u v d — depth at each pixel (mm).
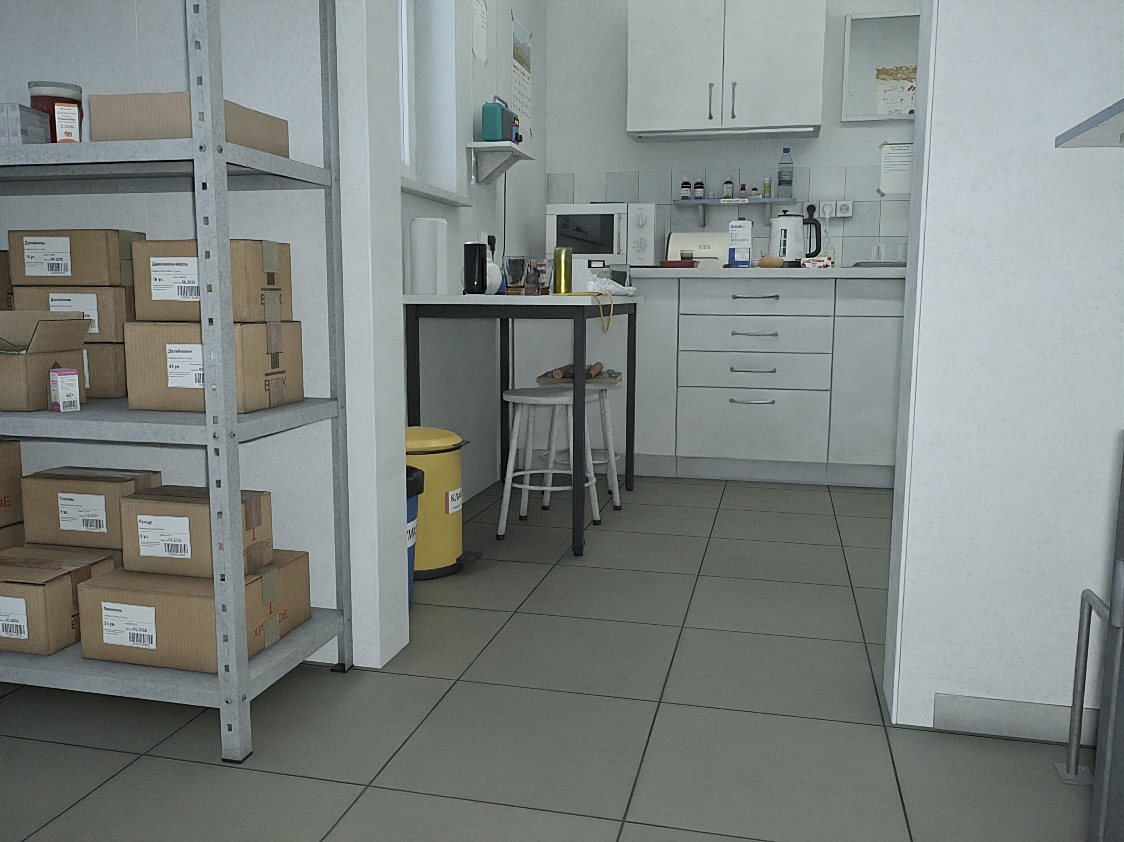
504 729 1592
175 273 1570
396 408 1873
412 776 1436
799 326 3549
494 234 3552
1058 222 1461
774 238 3712
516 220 3835
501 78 3565
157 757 1489
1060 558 1526
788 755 1508
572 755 1504
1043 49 1434
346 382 1783
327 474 1818
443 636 2022
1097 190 1442
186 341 1548
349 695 1723
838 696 1732
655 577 2453
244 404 1541
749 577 2458
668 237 3963
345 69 1700
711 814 1336
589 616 2153
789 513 3183
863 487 3623
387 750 1517
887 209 3951
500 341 3572
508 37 3633
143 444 1907
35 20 1835
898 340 3472
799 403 3587
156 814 1327
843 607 2226
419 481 2122
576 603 2243
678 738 1564
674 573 2489
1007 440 1521
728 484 3664
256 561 1646
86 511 1780
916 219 1550
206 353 1387
